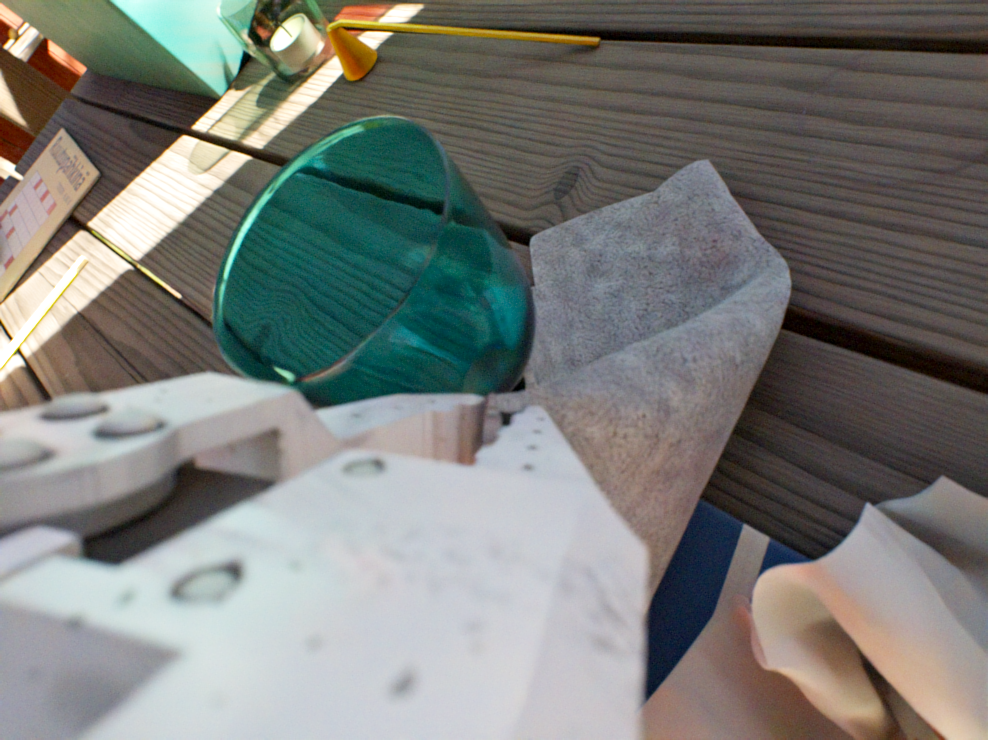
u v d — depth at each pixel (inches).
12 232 26.44
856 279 8.30
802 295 8.57
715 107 10.63
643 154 11.00
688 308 9.03
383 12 18.03
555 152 12.14
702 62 11.18
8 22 105.97
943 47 9.22
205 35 20.18
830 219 8.81
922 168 8.45
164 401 2.51
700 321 6.72
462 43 15.32
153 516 2.07
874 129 9.02
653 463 5.54
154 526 2.00
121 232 21.08
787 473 7.76
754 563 7.48
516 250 11.60
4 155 112.40
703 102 10.80
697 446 5.94
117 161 24.02
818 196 9.04
